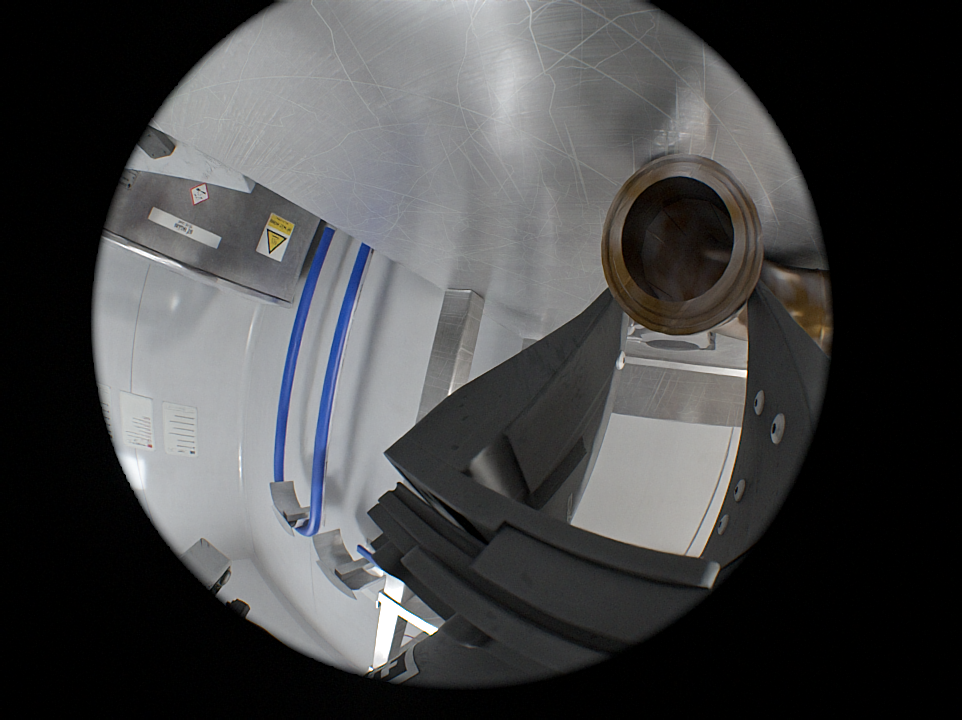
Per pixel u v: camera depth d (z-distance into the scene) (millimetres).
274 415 953
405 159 87
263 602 607
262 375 1097
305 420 813
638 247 72
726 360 257
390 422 623
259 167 93
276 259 805
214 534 793
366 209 131
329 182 107
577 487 67
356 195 118
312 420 791
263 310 1260
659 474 322
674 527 268
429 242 161
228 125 59
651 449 345
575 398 57
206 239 560
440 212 123
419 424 52
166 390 751
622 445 374
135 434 514
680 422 330
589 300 196
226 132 63
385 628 179
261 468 969
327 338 836
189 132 54
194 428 878
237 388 1152
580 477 67
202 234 544
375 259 802
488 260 170
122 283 496
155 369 699
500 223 122
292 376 745
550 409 51
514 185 91
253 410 1105
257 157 85
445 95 56
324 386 599
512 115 59
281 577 771
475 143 74
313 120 66
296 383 890
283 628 482
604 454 385
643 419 367
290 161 90
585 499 375
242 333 1179
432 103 59
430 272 220
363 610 499
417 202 117
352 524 607
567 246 126
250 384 1183
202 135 60
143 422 582
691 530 246
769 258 61
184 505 679
